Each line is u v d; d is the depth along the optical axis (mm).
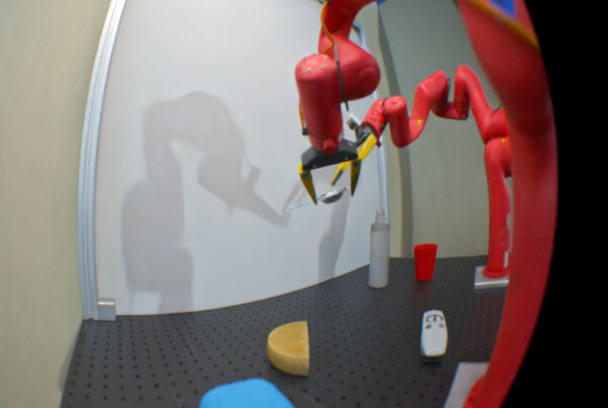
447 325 247
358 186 910
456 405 75
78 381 188
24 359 308
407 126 570
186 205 556
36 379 315
